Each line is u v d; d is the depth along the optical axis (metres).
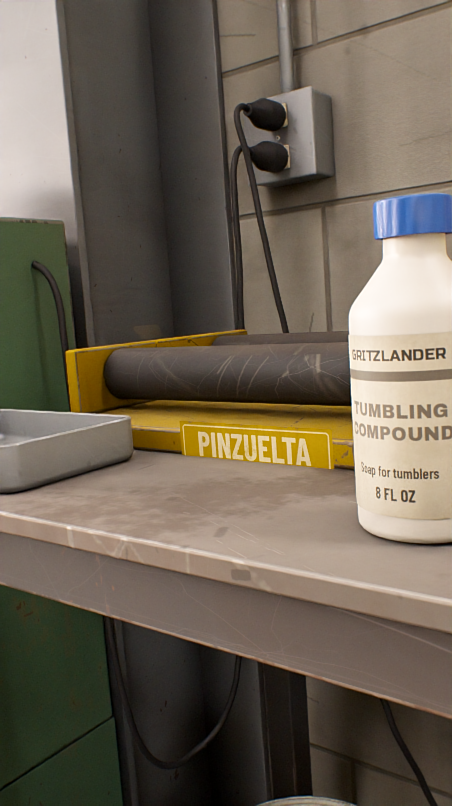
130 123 1.089
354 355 0.304
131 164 1.093
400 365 0.285
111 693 0.949
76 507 0.392
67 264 0.832
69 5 0.994
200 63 1.069
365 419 0.301
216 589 0.324
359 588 0.262
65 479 0.460
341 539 0.310
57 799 0.840
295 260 1.036
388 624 0.273
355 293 0.986
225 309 1.107
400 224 0.289
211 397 0.560
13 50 0.883
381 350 0.289
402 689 0.273
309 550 0.299
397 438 0.290
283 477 0.425
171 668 1.191
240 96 1.052
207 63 1.061
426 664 0.266
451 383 0.283
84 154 1.022
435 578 0.261
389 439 0.292
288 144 0.952
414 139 0.906
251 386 0.527
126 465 0.489
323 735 1.129
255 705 1.188
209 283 1.118
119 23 1.067
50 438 0.445
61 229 0.823
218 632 0.327
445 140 0.883
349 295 0.992
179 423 0.534
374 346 0.291
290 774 0.944
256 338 0.702
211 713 1.253
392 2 0.898
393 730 0.861
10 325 0.774
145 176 1.116
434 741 1.013
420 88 0.892
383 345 0.288
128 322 1.096
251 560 0.293
